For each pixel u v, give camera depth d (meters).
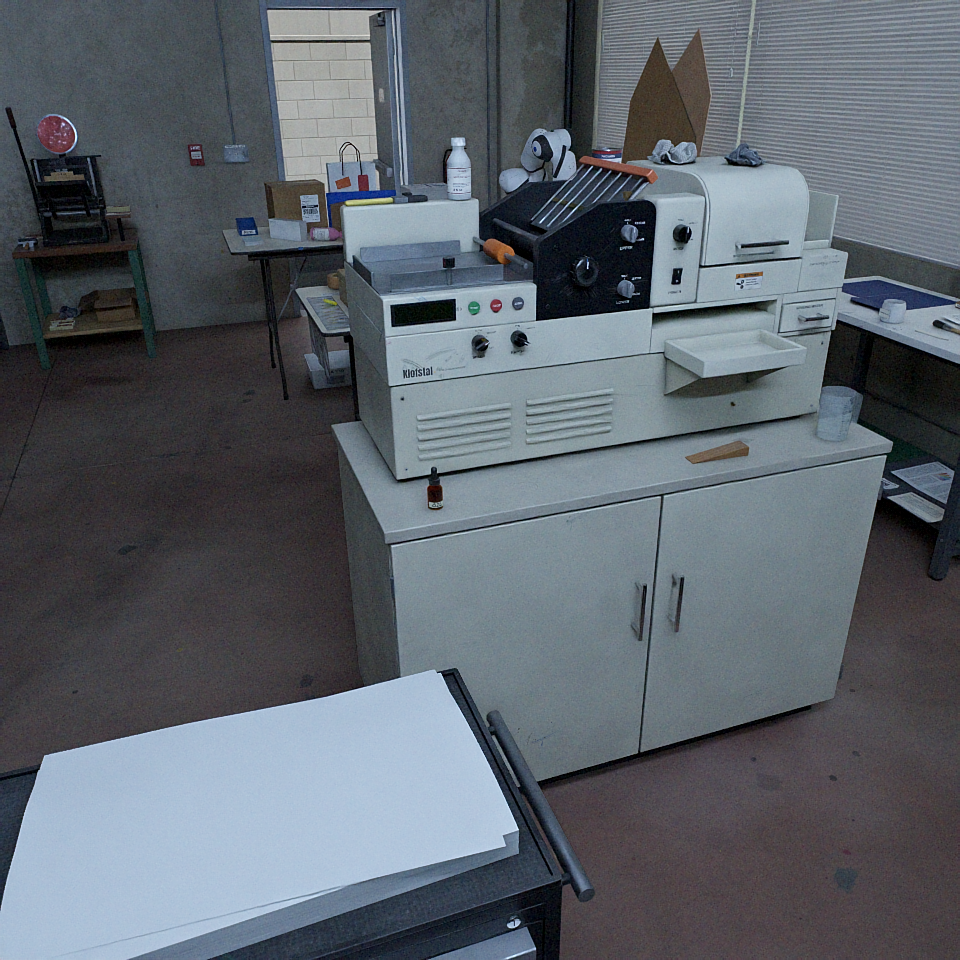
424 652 1.887
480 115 6.448
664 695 2.209
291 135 9.822
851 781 2.284
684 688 2.224
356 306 2.005
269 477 4.029
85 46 5.451
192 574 3.264
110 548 3.450
